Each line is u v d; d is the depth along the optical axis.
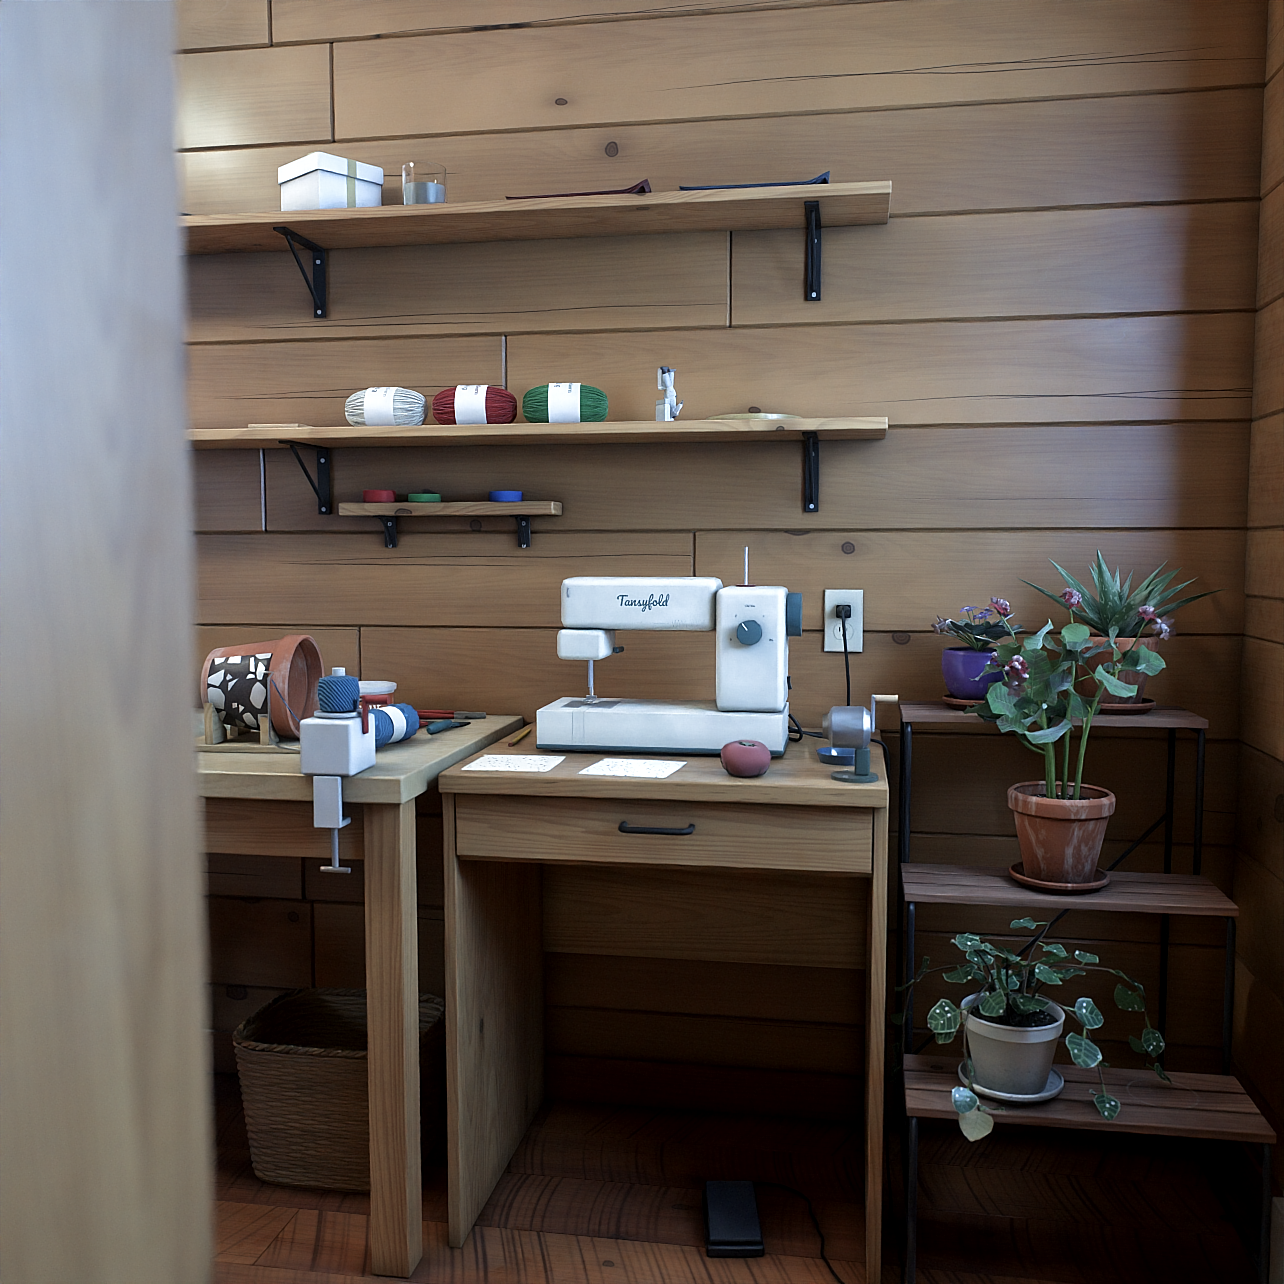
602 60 2.244
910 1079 1.785
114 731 0.550
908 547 2.222
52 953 0.509
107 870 0.546
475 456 2.345
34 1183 0.500
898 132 2.167
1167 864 2.149
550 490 2.326
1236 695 2.148
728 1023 2.351
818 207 2.055
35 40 0.491
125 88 0.552
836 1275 1.817
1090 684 2.034
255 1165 2.100
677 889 2.326
